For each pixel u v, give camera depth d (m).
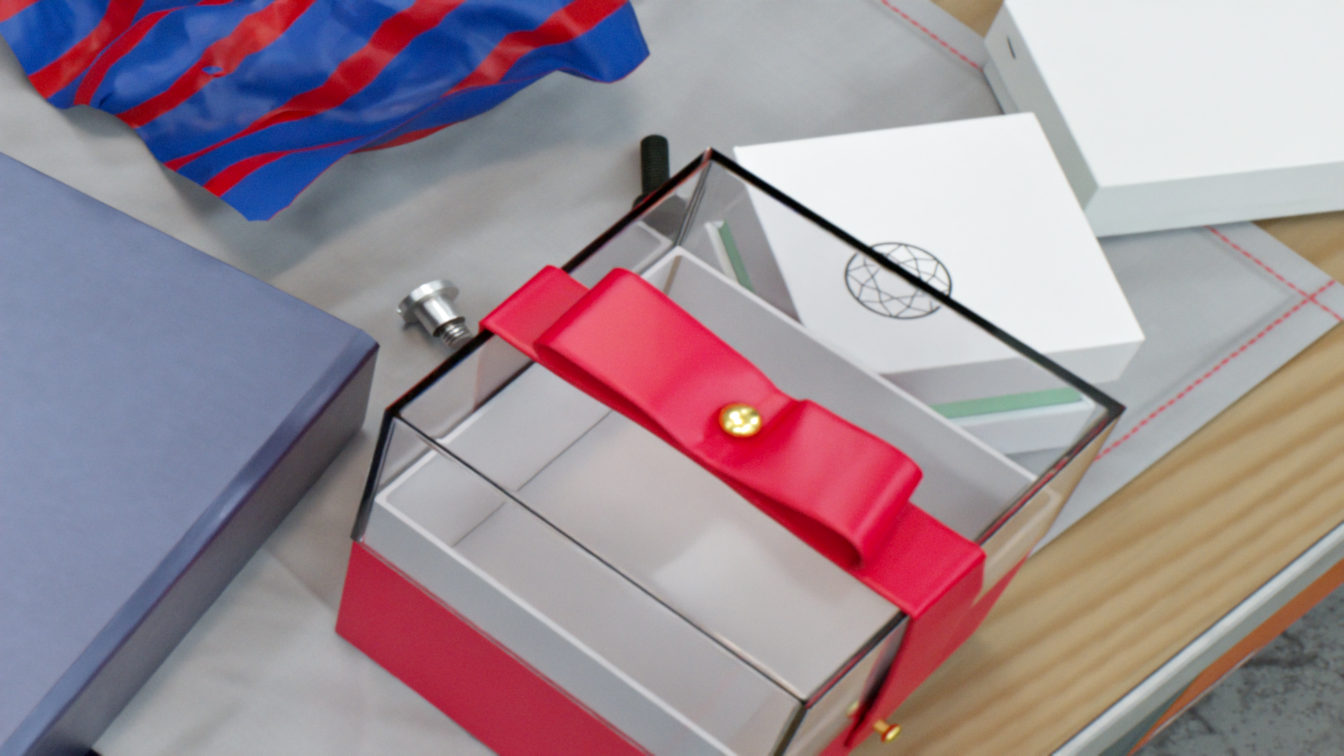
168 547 0.534
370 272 0.620
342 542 0.580
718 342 0.480
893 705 0.526
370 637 0.555
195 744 0.553
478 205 0.631
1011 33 0.632
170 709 0.557
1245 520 0.586
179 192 0.632
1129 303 0.616
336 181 0.634
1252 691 1.519
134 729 0.555
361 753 0.552
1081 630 0.571
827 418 0.471
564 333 0.482
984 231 0.569
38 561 0.533
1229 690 1.519
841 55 0.657
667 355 0.479
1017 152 0.581
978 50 0.658
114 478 0.543
